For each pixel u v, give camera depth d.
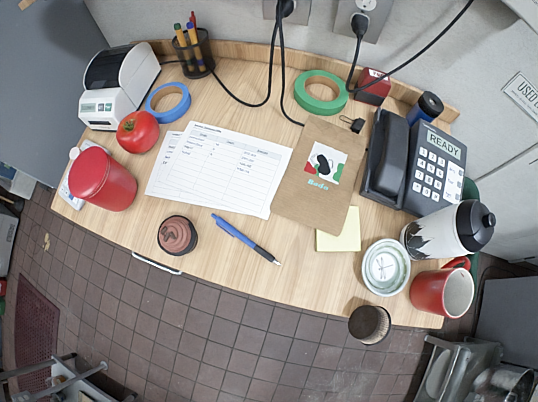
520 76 0.202
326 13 0.320
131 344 1.139
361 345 1.127
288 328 1.175
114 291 1.231
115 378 1.057
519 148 0.355
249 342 1.155
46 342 1.085
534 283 0.649
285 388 1.068
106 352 1.111
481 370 0.698
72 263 1.276
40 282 1.226
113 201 0.326
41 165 0.405
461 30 0.219
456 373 0.695
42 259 1.278
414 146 0.368
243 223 0.375
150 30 0.431
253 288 0.347
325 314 1.191
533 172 0.379
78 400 0.767
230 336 1.166
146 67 0.414
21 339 1.047
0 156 0.270
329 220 0.360
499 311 0.883
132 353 1.120
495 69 0.238
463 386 0.688
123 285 1.245
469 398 0.509
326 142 0.408
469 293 0.246
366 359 1.099
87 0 0.306
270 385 1.076
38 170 0.399
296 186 0.388
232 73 0.468
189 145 0.414
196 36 0.374
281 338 1.159
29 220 1.370
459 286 0.273
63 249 1.304
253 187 0.389
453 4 0.184
